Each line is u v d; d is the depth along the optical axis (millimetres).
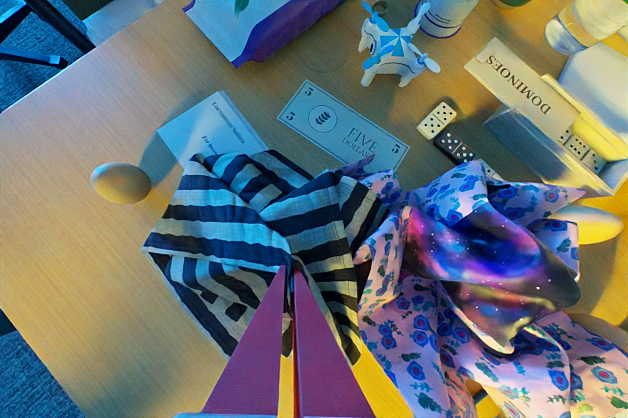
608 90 268
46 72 1021
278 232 178
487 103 270
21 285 216
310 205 182
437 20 265
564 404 150
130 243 226
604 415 168
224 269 178
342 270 193
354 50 272
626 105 262
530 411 158
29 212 226
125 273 222
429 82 271
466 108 268
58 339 210
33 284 216
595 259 248
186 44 263
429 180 252
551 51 286
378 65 228
